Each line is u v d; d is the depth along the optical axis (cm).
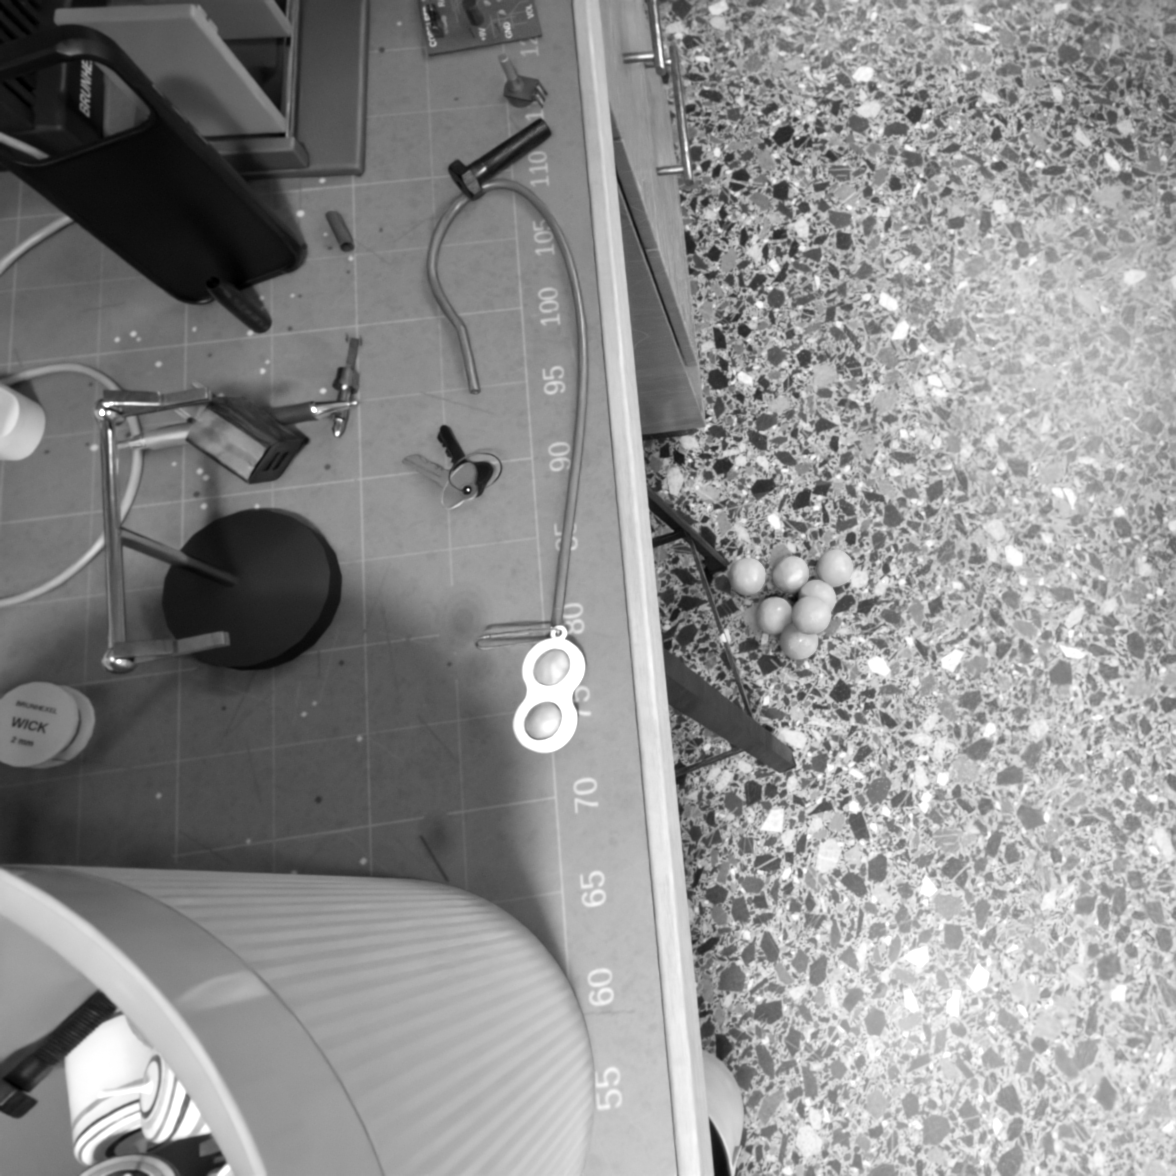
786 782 136.8
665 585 142.5
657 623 52.3
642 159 95.6
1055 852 136.4
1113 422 152.5
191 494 49.9
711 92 163.0
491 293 53.5
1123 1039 131.1
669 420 138.2
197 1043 18.3
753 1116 126.5
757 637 141.4
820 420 150.0
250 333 52.2
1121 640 144.2
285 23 53.4
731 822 135.1
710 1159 46.5
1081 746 140.2
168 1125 32.6
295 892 31.3
